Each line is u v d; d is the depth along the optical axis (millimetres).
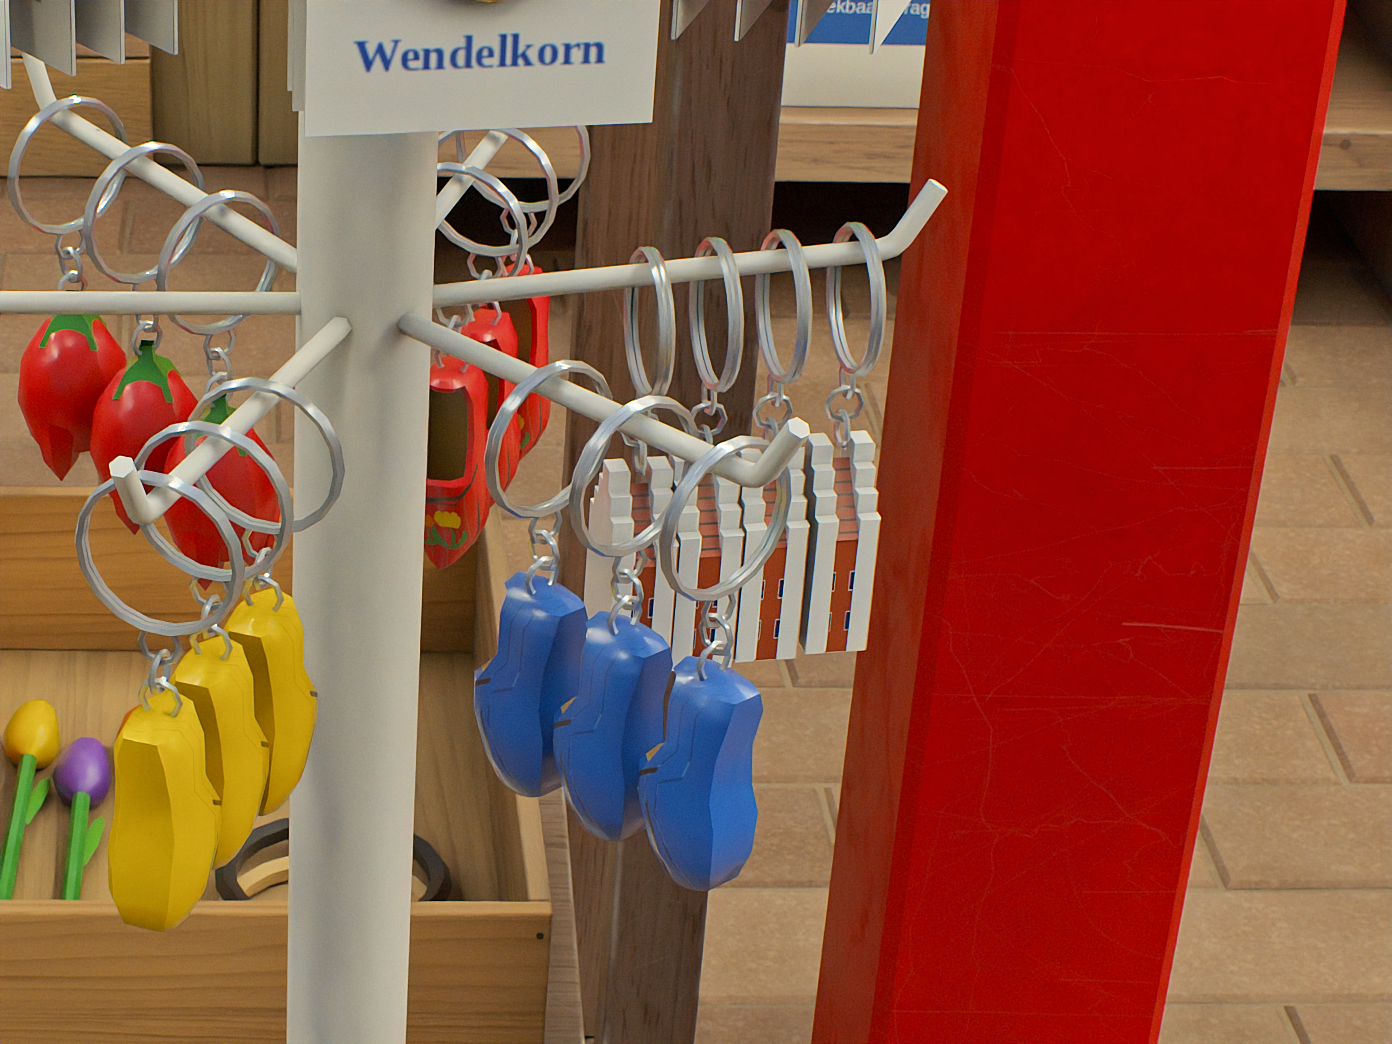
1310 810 1871
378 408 572
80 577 1538
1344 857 1830
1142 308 965
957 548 1005
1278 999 1718
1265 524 2171
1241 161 941
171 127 2628
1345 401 2329
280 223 2554
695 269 580
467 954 1247
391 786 615
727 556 601
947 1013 1098
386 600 593
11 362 2335
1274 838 1845
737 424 1097
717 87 1036
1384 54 2483
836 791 1879
